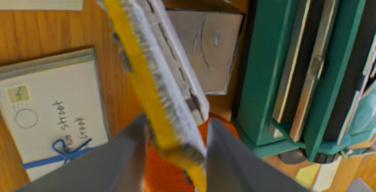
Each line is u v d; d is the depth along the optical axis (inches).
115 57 13.07
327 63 10.29
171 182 16.20
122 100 14.22
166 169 16.29
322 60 10.25
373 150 12.99
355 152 12.73
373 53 10.66
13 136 12.15
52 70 11.53
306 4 10.87
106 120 14.34
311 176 23.95
